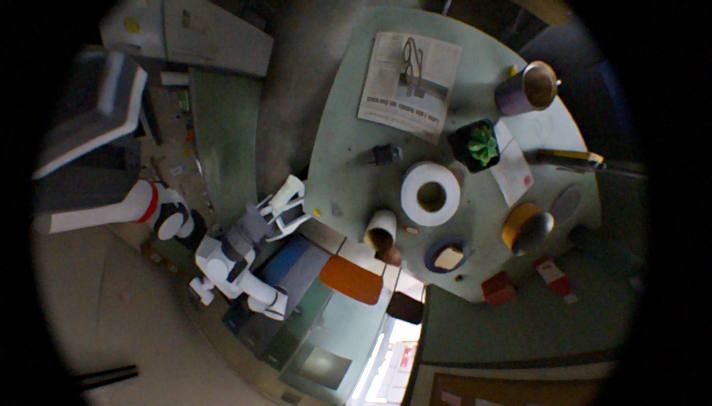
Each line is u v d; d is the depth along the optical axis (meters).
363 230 0.437
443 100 0.120
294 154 1.218
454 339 0.326
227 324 0.635
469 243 0.261
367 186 0.346
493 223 0.183
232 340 0.691
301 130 1.019
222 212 1.330
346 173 0.350
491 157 0.092
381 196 0.343
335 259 0.748
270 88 0.757
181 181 0.654
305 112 0.883
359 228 0.440
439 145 0.194
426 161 0.223
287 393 0.427
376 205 0.365
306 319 1.077
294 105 0.858
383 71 0.133
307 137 1.046
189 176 0.767
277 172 1.473
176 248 0.689
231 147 0.988
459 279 0.329
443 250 0.300
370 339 1.138
